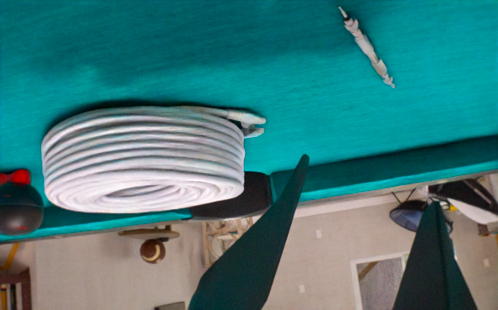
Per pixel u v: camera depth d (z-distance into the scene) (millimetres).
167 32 232
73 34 220
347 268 6060
